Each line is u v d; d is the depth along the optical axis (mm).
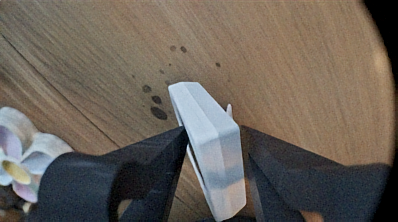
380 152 144
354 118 131
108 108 158
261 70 123
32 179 209
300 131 145
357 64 109
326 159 55
